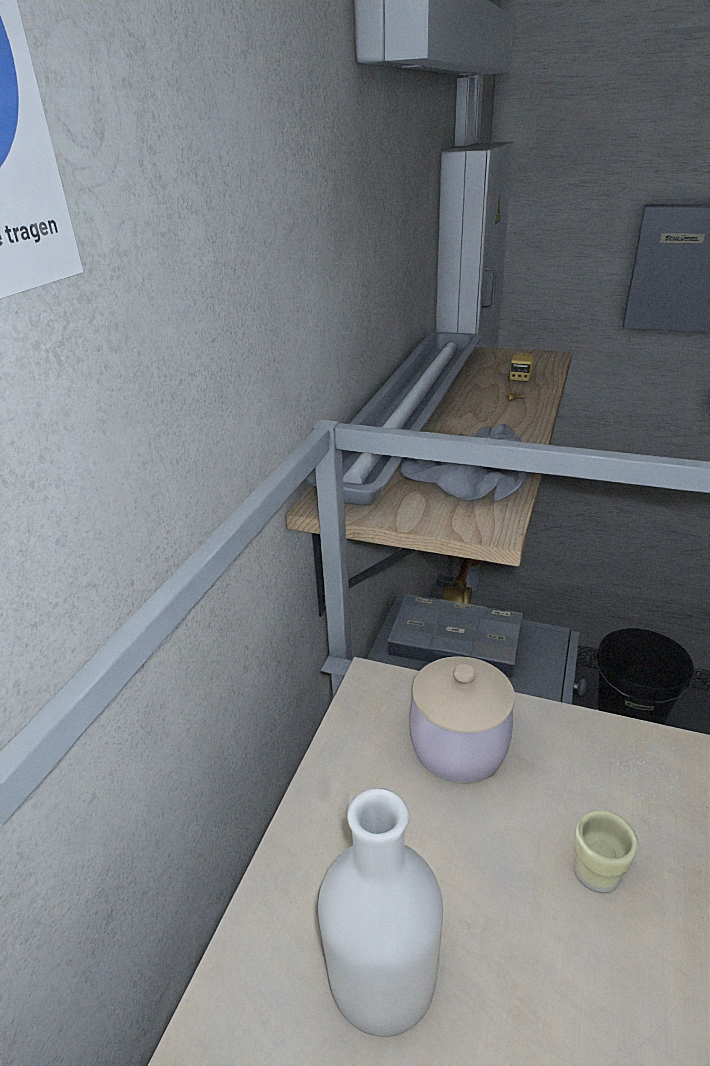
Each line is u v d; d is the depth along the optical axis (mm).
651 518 2143
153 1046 740
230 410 684
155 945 709
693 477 604
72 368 468
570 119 1666
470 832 649
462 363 1218
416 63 908
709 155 1608
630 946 556
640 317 1790
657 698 2120
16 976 510
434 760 681
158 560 604
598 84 1610
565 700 1230
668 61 1544
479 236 1351
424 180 1221
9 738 465
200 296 602
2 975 495
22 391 430
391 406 1134
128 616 574
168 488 601
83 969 592
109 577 542
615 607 2363
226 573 731
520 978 539
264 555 816
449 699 666
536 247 1844
